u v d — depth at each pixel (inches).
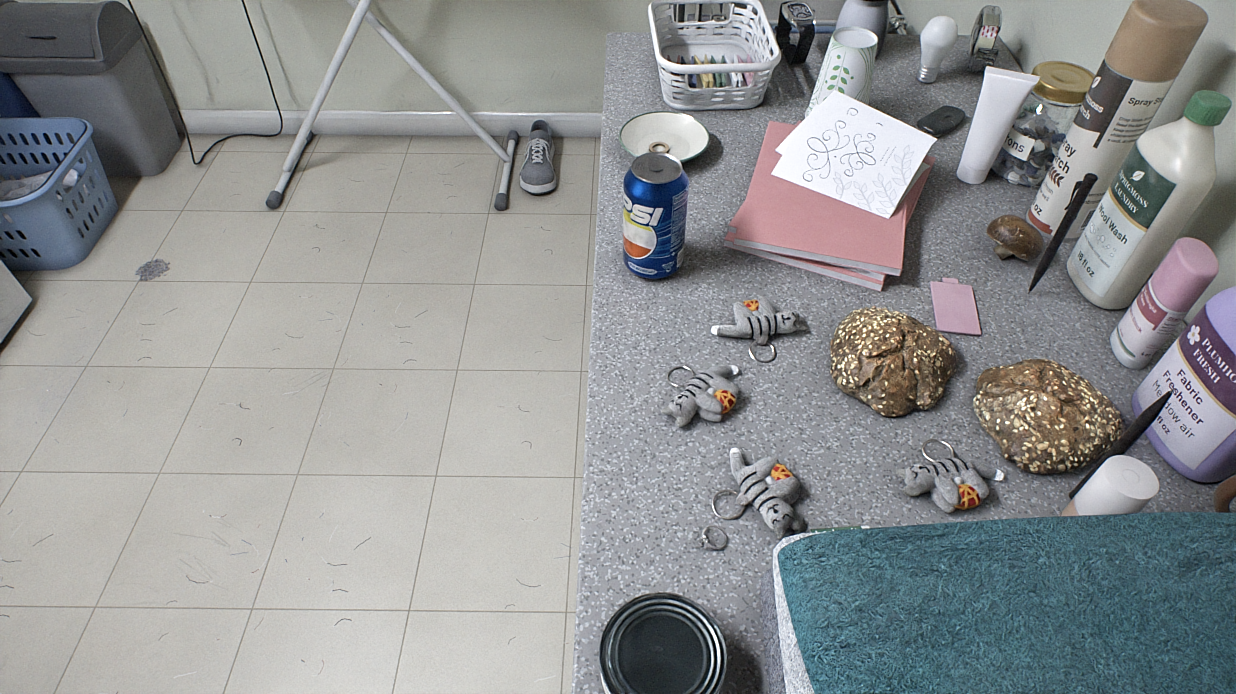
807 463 25.69
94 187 86.17
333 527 63.83
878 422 26.82
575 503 65.41
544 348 76.98
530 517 64.51
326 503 65.31
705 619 20.93
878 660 16.61
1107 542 18.61
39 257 82.58
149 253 86.08
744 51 43.70
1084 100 29.97
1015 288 31.27
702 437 26.37
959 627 17.25
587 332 78.43
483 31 91.50
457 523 64.12
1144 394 26.38
